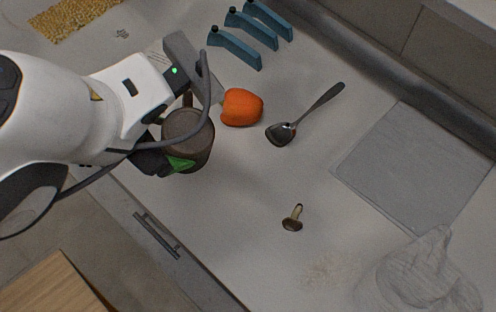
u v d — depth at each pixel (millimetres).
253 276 833
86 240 1756
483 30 592
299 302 814
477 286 845
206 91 480
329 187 930
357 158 958
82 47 1080
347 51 1116
